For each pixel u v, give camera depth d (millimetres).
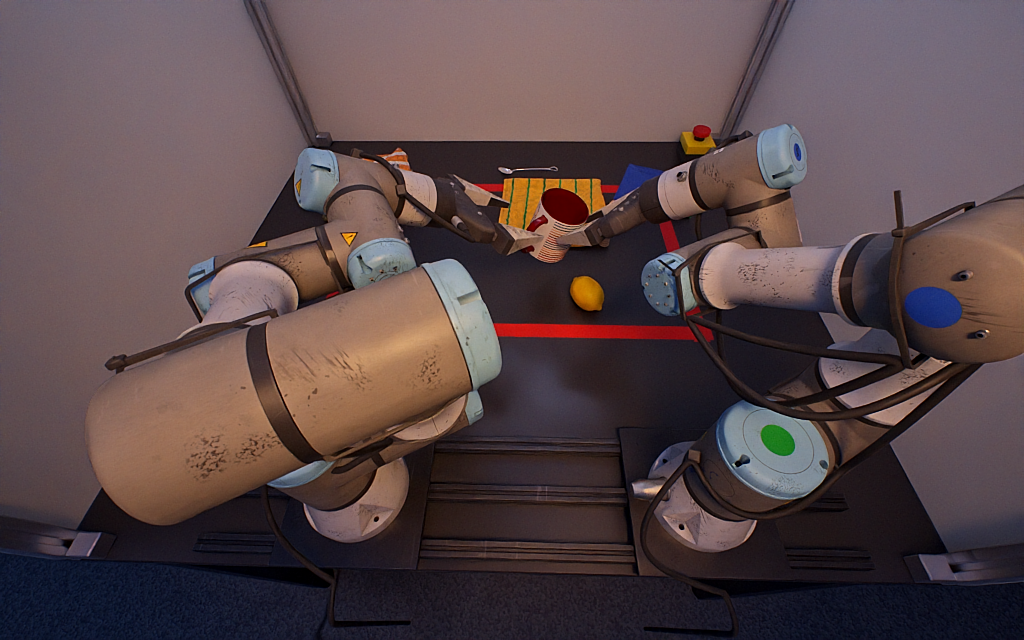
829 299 274
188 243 709
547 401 638
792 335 708
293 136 1025
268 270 327
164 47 657
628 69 949
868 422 369
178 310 690
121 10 587
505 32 896
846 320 271
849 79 672
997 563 436
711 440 397
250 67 862
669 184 483
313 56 944
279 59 924
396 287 199
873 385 356
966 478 488
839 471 377
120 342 591
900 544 514
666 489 423
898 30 585
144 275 627
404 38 910
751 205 422
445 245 856
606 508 544
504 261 826
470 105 1025
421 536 504
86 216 543
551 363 680
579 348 697
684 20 870
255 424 169
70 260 525
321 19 885
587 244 561
